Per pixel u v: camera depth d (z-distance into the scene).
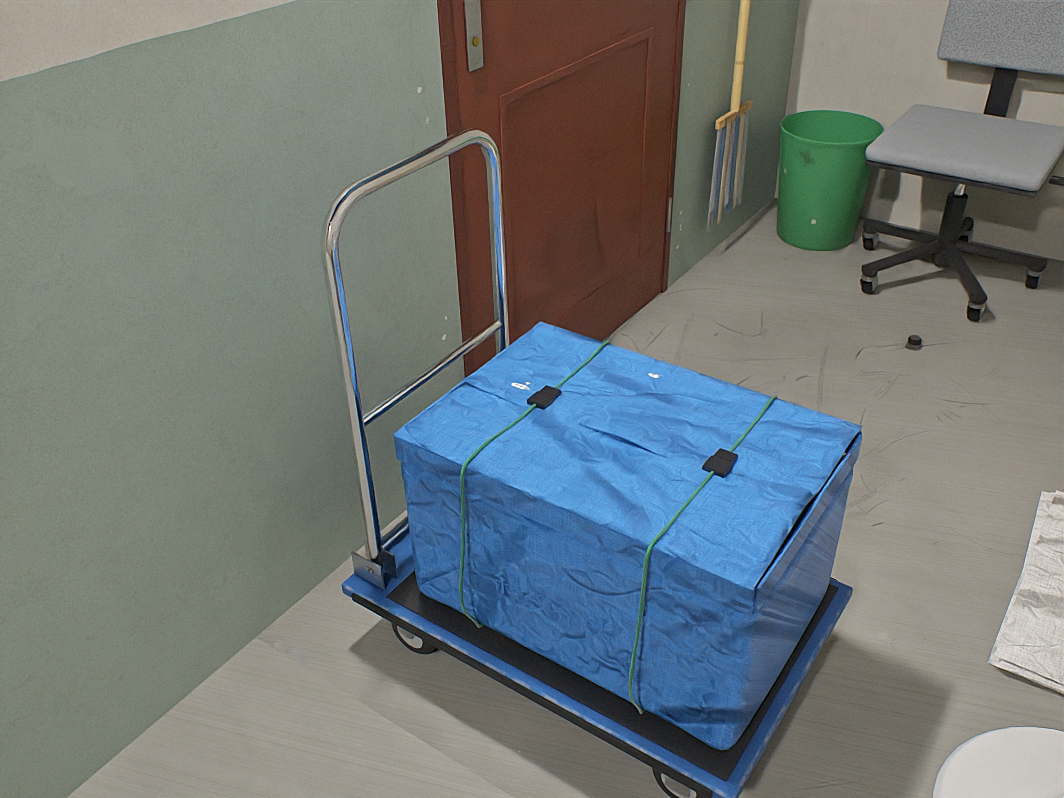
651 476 1.339
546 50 1.964
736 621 1.204
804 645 1.527
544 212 2.151
